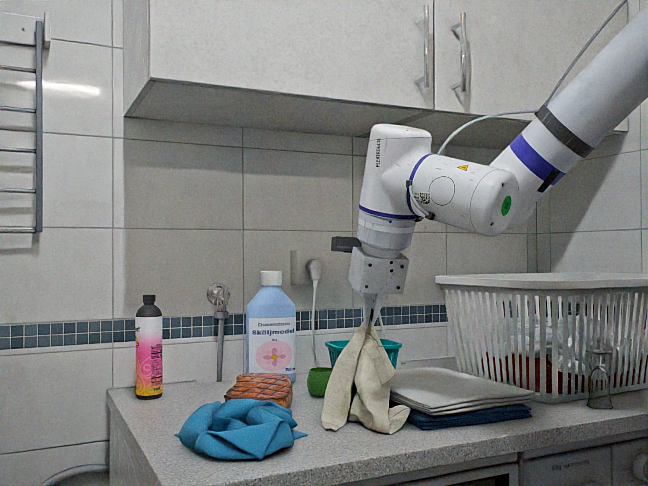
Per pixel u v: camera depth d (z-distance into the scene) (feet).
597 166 5.531
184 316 4.674
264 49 3.817
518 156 3.227
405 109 4.333
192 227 4.707
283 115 4.475
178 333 4.650
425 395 3.499
